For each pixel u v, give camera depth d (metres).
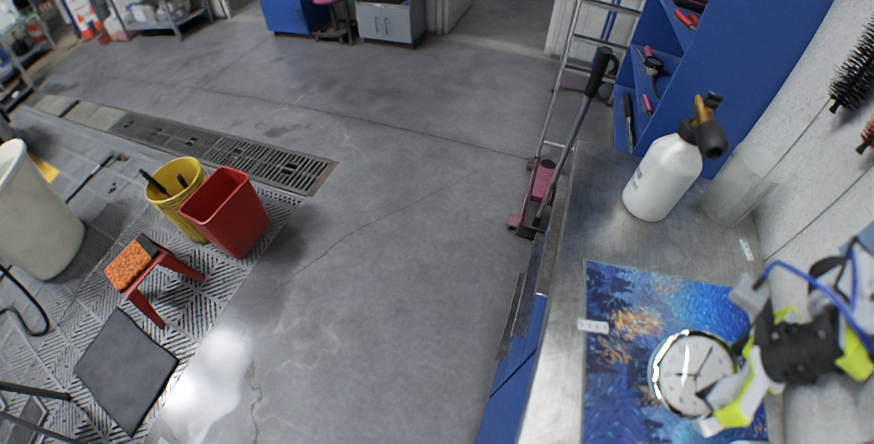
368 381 1.235
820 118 0.451
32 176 1.179
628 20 2.298
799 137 0.511
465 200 1.780
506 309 1.422
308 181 1.876
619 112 1.240
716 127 0.401
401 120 2.187
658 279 0.530
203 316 1.357
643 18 1.121
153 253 1.233
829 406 0.310
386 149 2.013
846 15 0.367
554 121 2.218
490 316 1.402
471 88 2.437
